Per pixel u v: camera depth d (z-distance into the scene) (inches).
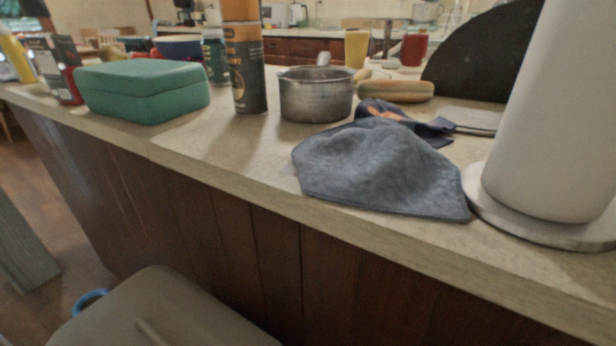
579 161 8.36
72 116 22.40
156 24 135.88
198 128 18.98
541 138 8.76
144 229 30.31
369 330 14.47
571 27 7.51
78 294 49.47
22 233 46.91
